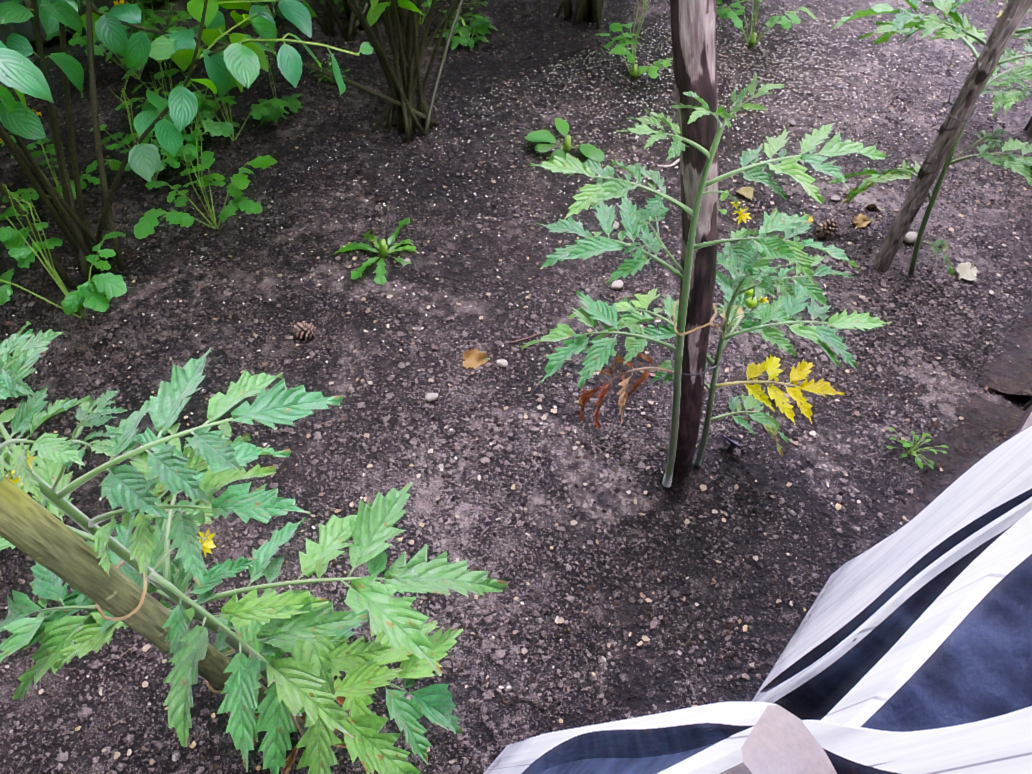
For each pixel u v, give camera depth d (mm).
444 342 1726
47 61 2527
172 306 1782
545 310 1797
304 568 827
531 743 1047
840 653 929
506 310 1794
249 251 1906
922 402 1638
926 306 1835
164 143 1565
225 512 607
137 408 1587
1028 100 2483
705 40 789
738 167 2190
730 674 1253
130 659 1246
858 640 900
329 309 1787
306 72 2506
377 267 1862
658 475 1503
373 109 2356
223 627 710
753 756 514
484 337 1737
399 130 2262
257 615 709
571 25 2754
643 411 1608
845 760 539
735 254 948
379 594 793
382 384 1641
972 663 560
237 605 718
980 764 391
